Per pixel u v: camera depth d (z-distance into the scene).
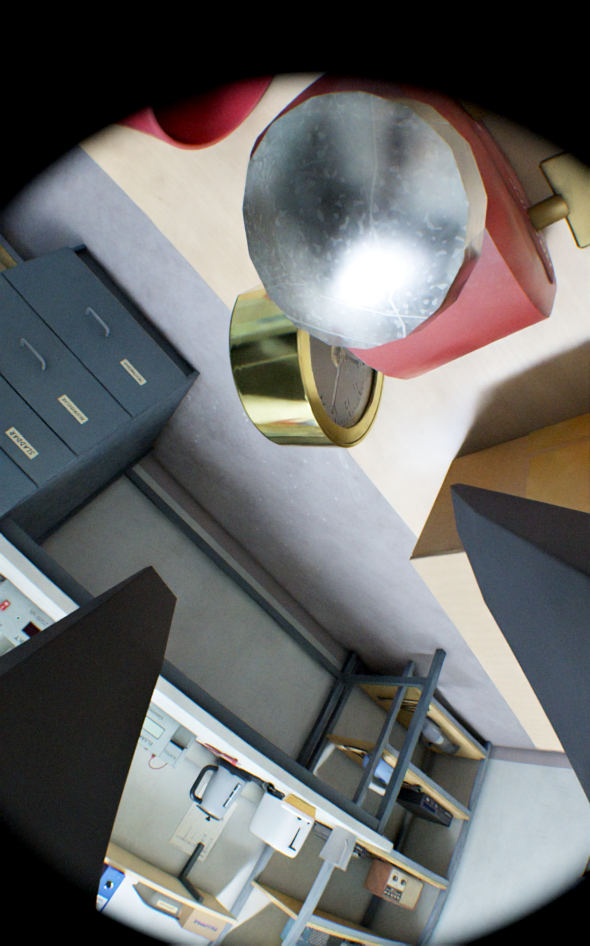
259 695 1.988
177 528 1.960
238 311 0.160
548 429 0.198
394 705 1.946
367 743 1.875
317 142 0.062
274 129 0.066
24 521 1.128
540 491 0.165
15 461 0.957
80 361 1.135
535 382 0.190
